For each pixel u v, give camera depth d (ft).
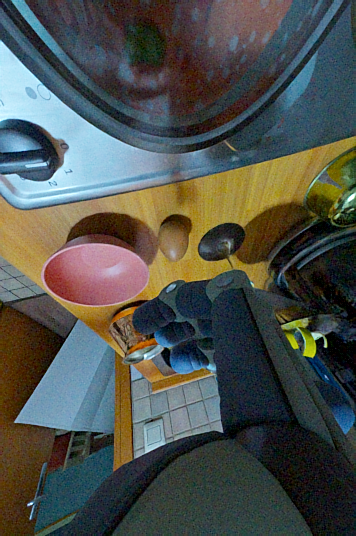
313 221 1.024
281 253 1.092
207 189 0.776
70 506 11.108
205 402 2.794
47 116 0.520
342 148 0.804
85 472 11.701
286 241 1.077
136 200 0.738
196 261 1.091
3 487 4.167
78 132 0.552
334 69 0.607
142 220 0.808
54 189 0.639
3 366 4.478
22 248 0.781
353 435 1.975
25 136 0.493
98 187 0.656
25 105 0.502
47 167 0.504
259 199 0.877
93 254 0.844
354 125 0.732
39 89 0.489
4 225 0.703
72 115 0.527
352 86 0.651
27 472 4.650
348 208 0.793
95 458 11.963
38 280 0.921
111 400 6.136
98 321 1.310
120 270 0.936
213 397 2.821
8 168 0.491
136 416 2.776
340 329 0.797
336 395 0.227
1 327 4.624
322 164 0.831
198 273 1.181
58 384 4.658
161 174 0.673
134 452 2.567
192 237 0.947
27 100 0.497
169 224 0.776
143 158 0.630
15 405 4.581
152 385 2.922
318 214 0.912
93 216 0.746
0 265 4.067
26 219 0.702
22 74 0.471
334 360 1.042
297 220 1.043
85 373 4.783
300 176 0.845
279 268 1.118
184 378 2.936
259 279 1.419
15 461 4.425
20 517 4.433
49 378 4.743
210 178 0.745
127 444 2.594
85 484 11.447
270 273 1.215
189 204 0.805
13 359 4.732
